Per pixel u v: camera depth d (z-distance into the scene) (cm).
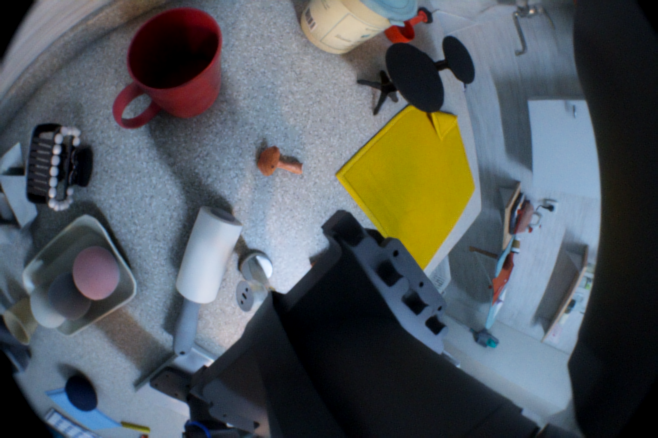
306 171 27.8
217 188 22.3
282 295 6.4
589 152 46.3
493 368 125.4
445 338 179.5
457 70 27.9
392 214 37.4
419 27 33.5
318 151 28.1
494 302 118.3
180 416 21.2
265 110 23.4
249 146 23.4
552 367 88.5
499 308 142.2
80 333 12.0
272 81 22.9
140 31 7.8
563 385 67.5
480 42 73.4
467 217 54.8
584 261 63.0
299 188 27.7
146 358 18.5
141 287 18.4
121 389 15.0
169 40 11.9
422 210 41.8
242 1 17.7
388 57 20.4
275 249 27.5
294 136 26.0
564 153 58.0
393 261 6.9
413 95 23.3
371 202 34.3
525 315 129.1
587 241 66.7
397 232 38.9
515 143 90.2
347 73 27.8
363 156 31.8
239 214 24.3
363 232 6.5
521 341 130.2
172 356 20.7
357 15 16.6
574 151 53.0
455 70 27.6
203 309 23.3
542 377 88.1
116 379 14.7
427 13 32.0
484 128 102.9
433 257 48.3
